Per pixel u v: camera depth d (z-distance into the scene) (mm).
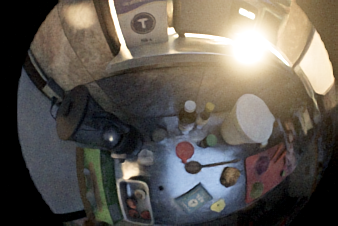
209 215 300
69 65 159
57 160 172
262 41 230
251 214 603
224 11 138
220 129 518
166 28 181
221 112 564
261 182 342
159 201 350
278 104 552
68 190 150
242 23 156
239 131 328
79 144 368
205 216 299
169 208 331
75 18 60
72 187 190
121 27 150
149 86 327
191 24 183
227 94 413
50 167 108
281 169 346
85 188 232
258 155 424
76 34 98
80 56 157
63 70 160
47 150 127
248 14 124
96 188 256
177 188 386
